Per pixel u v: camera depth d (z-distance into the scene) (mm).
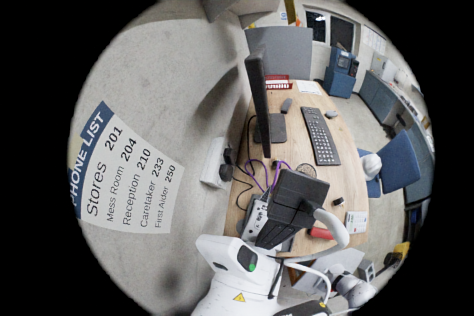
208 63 230
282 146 509
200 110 246
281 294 485
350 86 1262
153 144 130
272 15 656
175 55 115
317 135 479
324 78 1650
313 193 68
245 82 628
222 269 72
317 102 626
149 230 99
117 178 64
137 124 94
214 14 107
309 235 303
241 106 577
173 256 128
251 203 354
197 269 180
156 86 108
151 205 117
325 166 415
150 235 98
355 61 749
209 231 282
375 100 1017
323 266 302
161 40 62
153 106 116
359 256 232
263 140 290
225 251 66
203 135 271
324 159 412
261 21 820
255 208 186
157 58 82
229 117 430
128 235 57
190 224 207
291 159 468
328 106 590
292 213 69
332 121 522
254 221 159
